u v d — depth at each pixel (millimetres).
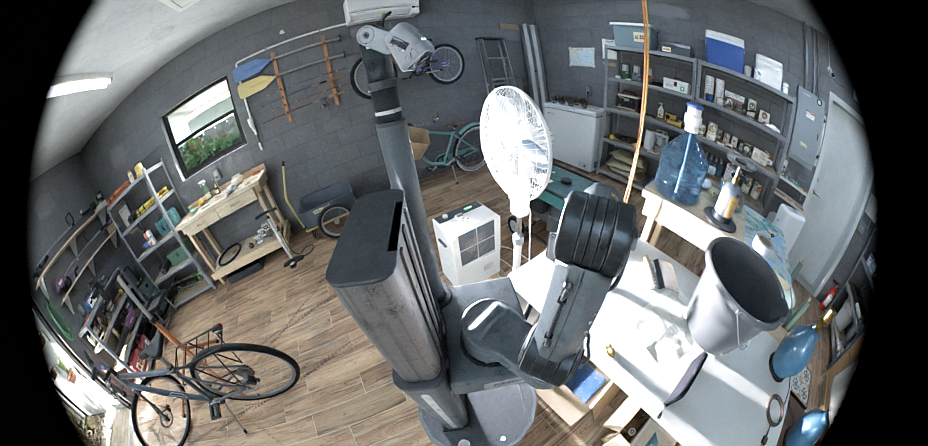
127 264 1168
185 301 1714
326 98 2137
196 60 1108
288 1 1353
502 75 3101
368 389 1162
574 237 235
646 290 635
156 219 1456
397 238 448
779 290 221
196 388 645
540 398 1019
